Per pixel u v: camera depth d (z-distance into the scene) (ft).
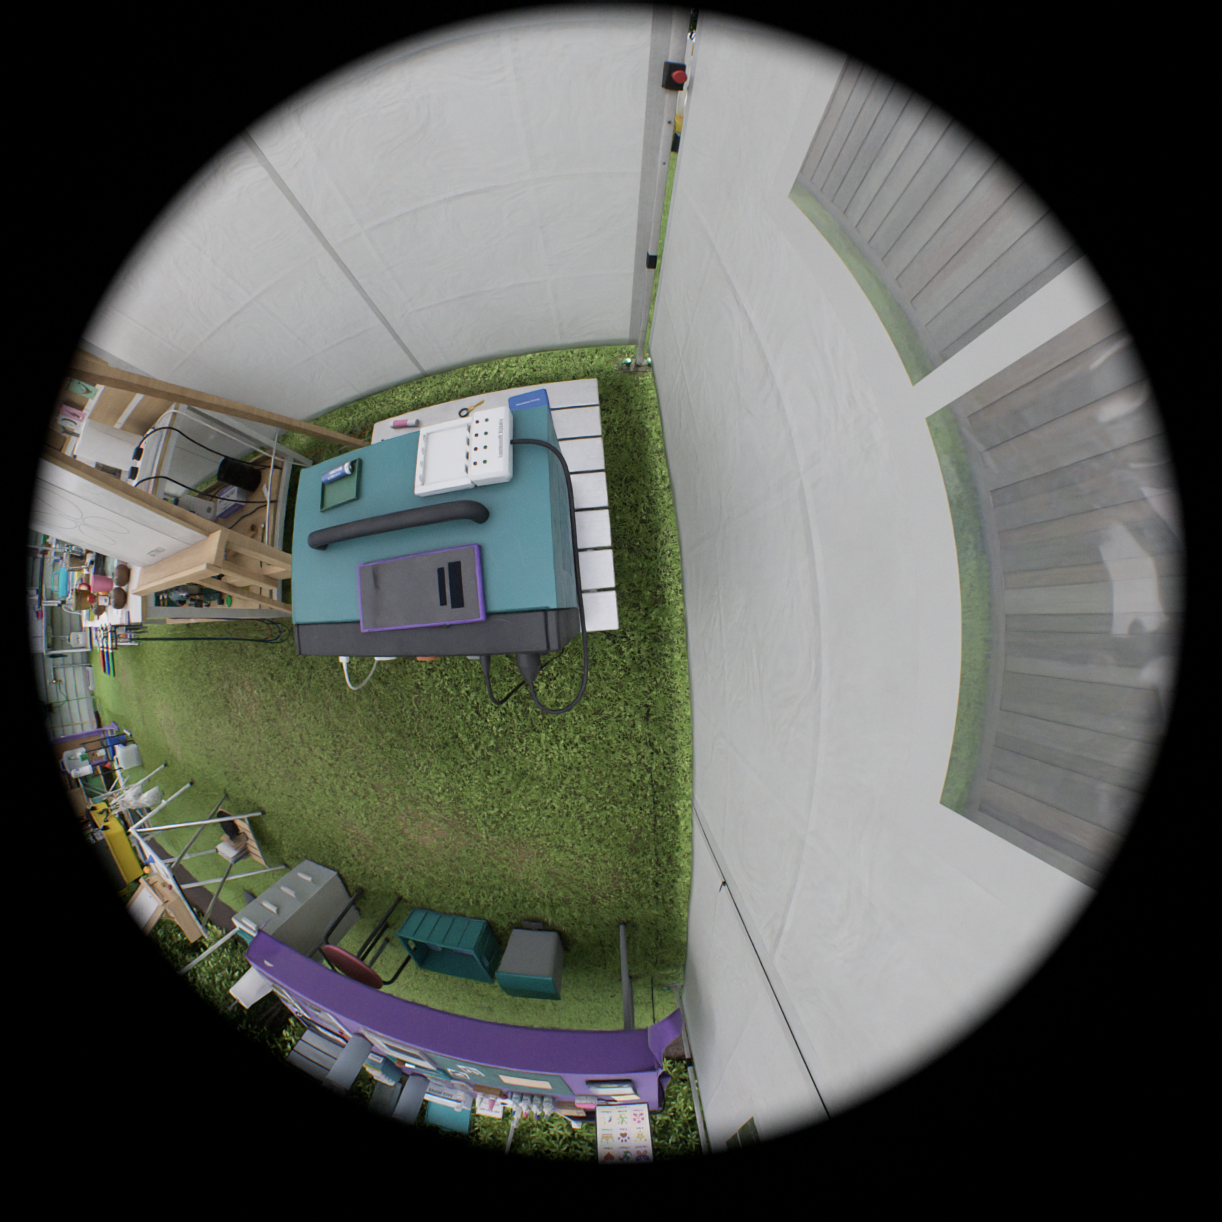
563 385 1.899
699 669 2.717
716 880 2.019
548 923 3.236
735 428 1.540
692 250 1.395
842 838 0.728
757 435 1.321
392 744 3.414
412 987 2.982
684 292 1.758
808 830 0.945
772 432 1.183
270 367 2.067
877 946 0.381
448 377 3.650
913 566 0.568
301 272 1.248
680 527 3.094
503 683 3.434
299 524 1.069
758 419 1.278
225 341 1.374
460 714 3.406
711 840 2.273
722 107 0.431
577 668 3.481
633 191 1.367
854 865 0.626
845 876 0.649
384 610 1.018
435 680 3.461
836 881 0.684
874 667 0.716
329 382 2.792
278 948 1.211
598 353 3.707
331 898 2.755
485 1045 1.027
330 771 3.316
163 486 1.225
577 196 1.393
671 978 3.068
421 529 1.064
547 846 3.340
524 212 1.482
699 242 1.262
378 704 3.445
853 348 0.603
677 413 2.572
